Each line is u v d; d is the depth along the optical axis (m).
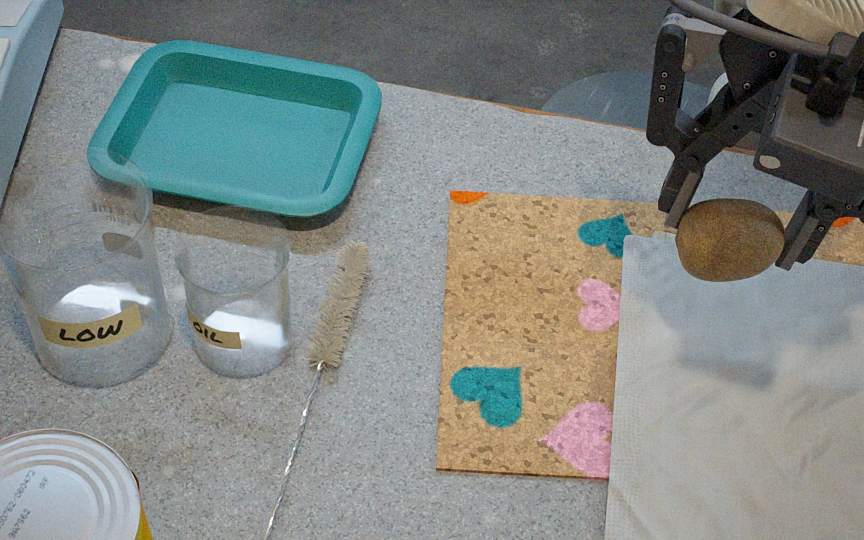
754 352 0.618
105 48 0.757
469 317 0.630
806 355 0.618
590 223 0.674
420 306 0.637
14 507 0.443
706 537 0.553
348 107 0.724
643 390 0.601
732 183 0.701
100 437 0.580
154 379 0.602
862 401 0.601
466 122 0.725
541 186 0.694
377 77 1.845
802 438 0.586
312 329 0.625
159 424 0.586
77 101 0.726
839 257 0.665
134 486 0.451
